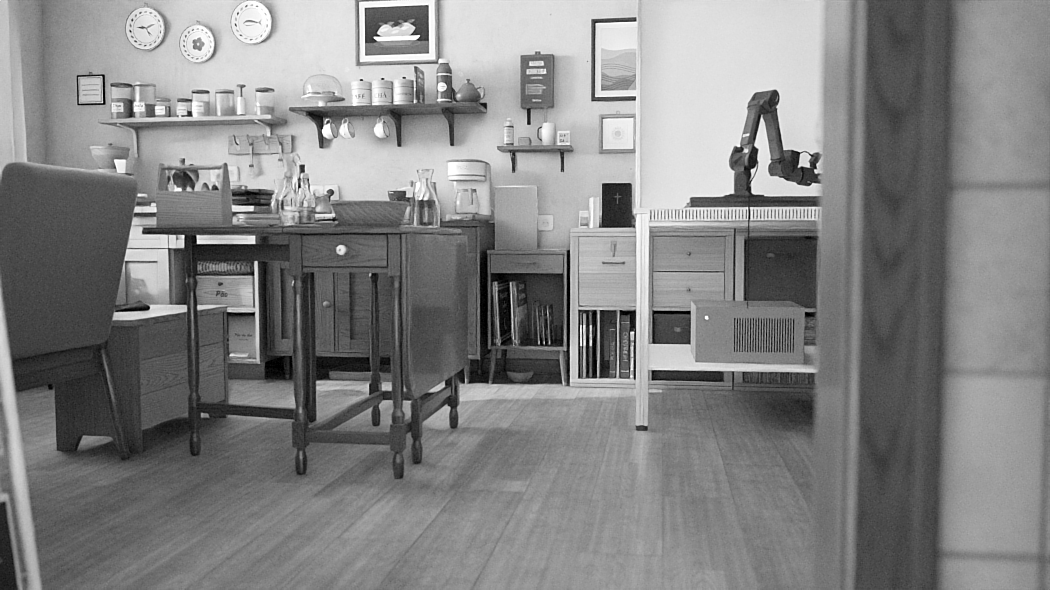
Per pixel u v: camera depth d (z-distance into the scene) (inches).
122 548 79.61
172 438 124.03
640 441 121.94
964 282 27.77
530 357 184.88
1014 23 27.11
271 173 191.07
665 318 164.32
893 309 27.62
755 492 97.16
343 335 172.13
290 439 123.40
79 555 77.82
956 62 27.42
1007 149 27.34
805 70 153.94
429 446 119.16
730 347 133.22
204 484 100.60
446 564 75.69
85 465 109.09
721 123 156.30
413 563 75.94
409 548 79.64
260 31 189.38
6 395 55.44
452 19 183.28
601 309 165.71
